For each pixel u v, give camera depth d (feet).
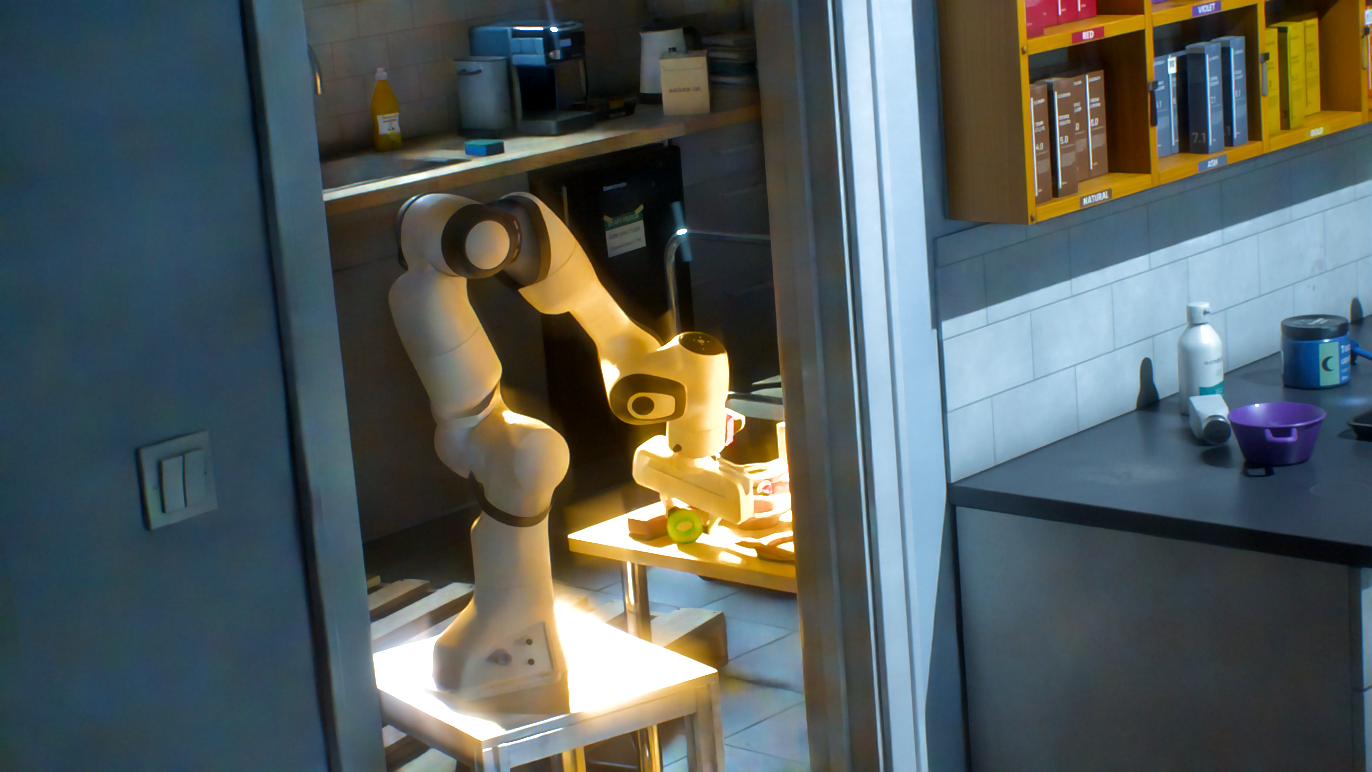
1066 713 12.170
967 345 12.307
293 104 9.323
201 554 9.269
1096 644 11.976
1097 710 12.052
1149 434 12.900
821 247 11.728
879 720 12.128
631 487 24.274
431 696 13.007
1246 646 11.460
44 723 8.863
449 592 20.249
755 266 26.310
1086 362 13.016
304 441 9.474
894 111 11.808
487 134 24.865
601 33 27.109
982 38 11.792
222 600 9.353
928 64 11.952
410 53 25.296
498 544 12.994
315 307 9.476
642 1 27.496
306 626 9.640
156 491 9.070
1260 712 11.486
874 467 11.861
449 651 13.020
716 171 25.718
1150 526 11.647
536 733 12.543
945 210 12.126
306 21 24.362
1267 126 13.219
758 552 13.446
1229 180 13.805
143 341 9.011
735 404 21.134
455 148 24.499
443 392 12.751
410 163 24.033
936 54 11.972
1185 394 13.163
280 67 9.267
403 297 12.577
